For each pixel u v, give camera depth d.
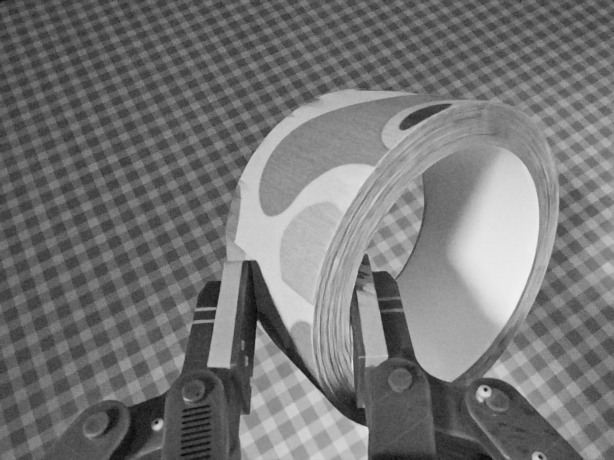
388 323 0.113
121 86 0.495
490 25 0.531
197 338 0.111
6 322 0.382
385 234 0.415
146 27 0.534
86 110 0.481
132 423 0.091
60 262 0.406
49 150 0.459
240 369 0.105
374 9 0.544
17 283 0.397
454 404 0.095
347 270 0.109
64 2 0.554
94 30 0.532
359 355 0.101
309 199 0.114
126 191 0.437
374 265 0.402
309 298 0.107
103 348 0.372
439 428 0.092
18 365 0.367
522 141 0.131
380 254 0.407
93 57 0.514
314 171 0.117
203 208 0.428
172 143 0.461
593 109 0.476
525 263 0.160
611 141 0.458
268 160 0.135
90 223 0.422
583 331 0.375
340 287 0.110
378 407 0.090
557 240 0.411
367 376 0.101
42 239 0.416
